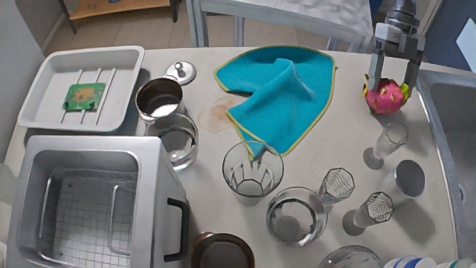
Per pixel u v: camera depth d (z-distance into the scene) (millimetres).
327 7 666
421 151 504
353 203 457
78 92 564
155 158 287
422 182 401
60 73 607
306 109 550
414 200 453
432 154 500
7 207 435
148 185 273
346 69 608
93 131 511
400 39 432
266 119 536
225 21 2030
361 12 665
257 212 453
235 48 635
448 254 391
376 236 425
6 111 500
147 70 604
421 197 455
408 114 550
